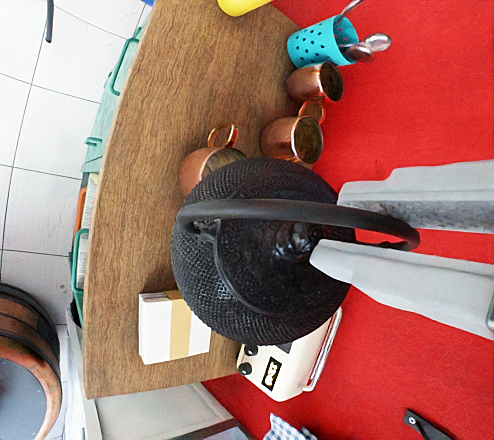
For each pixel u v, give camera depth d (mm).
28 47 784
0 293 744
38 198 912
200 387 786
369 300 451
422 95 403
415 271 64
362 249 86
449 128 365
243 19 417
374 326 433
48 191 935
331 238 146
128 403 631
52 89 863
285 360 431
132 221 369
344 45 462
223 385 727
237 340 159
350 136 526
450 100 364
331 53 430
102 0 896
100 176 342
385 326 417
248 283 132
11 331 617
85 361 348
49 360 677
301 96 479
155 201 387
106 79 960
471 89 339
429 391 332
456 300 50
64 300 1032
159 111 365
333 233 147
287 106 519
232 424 634
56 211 970
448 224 74
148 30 323
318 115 583
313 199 148
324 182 170
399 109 441
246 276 132
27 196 881
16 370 588
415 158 413
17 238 874
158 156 378
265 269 134
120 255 365
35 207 908
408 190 79
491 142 315
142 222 379
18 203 861
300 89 467
